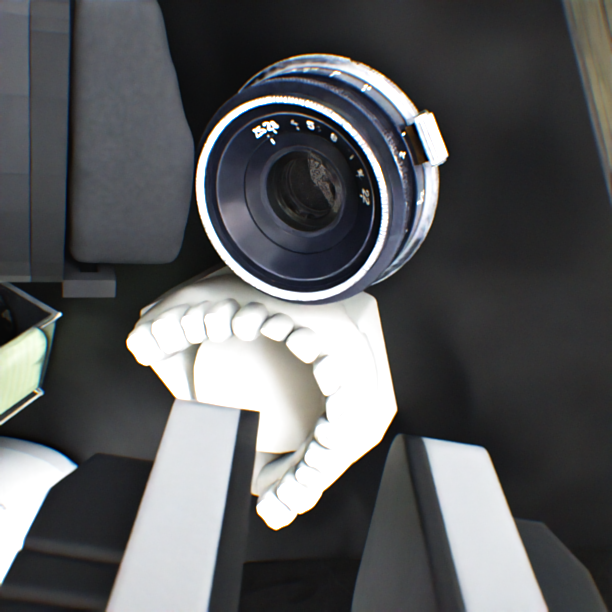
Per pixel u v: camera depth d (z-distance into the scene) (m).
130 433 0.267
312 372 0.208
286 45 0.195
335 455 0.197
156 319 0.201
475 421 0.215
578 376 0.199
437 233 0.199
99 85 0.155
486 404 0.212
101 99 0.156
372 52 0.188
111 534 0.051
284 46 0.196
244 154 0.178
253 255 0.184
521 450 0.213
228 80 0.205
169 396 0.254
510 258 0.194
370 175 0.166
